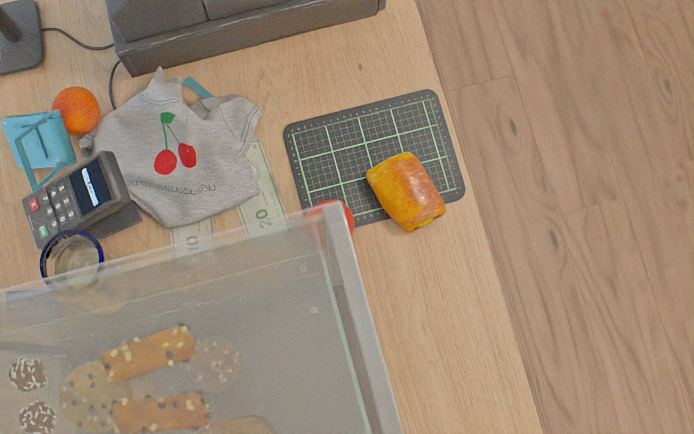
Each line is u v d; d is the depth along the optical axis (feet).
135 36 4.060
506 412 4.173
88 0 4.546
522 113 7.543
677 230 7.364
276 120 4.429
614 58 7.640
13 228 4.324
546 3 7.730
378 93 4.456
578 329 7.211
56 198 4.116
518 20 7.698
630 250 7.332
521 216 7.381
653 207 7.399
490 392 4.190
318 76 4.471
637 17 7.713
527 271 7.297
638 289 7.272
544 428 7.064
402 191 4.184
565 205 7.399
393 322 4.250
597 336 7.201
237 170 4.358
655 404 7.098
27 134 4.212
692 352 7.176
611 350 7.180
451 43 7.655
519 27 7.686
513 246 7.335
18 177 4.372
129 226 4.297
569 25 7.693
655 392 7.116
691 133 7.520
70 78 4.467
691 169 7.462
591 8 7.725
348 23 4.524
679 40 7.677
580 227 7.366
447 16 7.700
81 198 4.057
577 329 7.211
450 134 4.419
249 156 4.391
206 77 4.469
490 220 7.374
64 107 4.189
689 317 7.229
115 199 3.989
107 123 4.339
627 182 7.438
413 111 4.430
